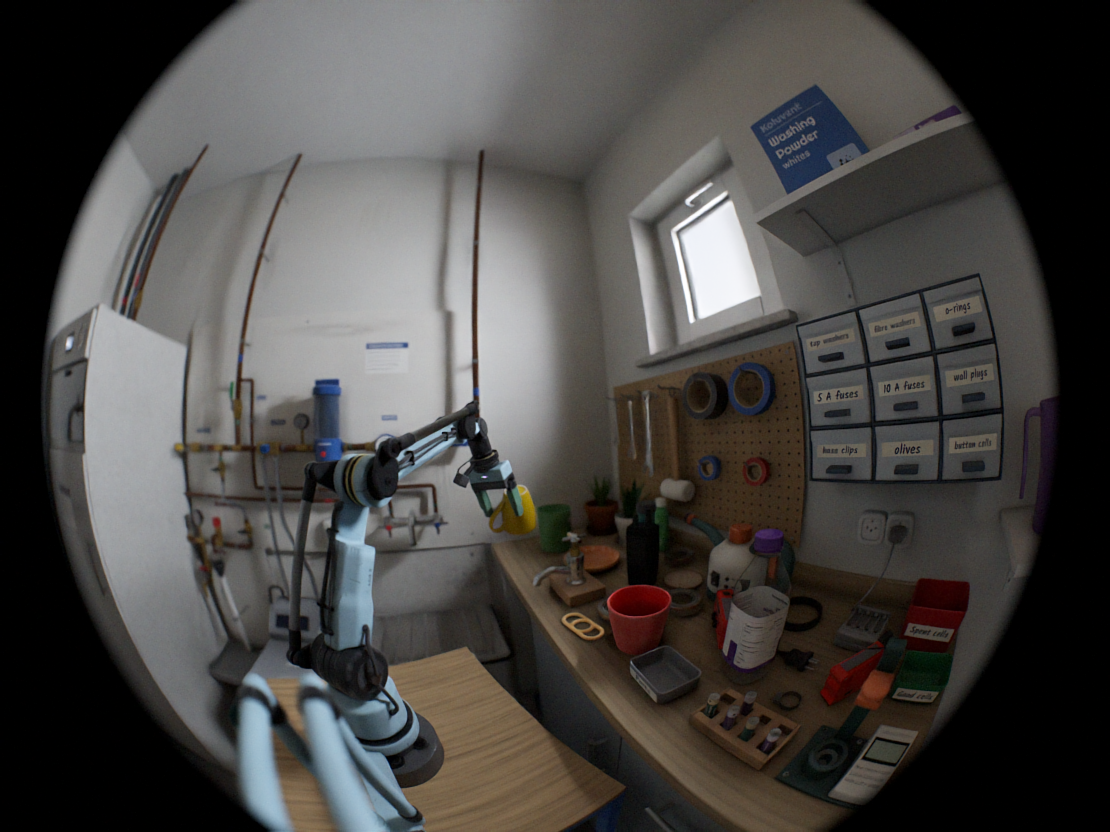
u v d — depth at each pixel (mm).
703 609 494
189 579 444
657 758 179
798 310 511
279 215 808
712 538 604
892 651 87
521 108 862
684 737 202
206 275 665
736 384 617
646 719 251
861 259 347
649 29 458
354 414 899
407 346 984
